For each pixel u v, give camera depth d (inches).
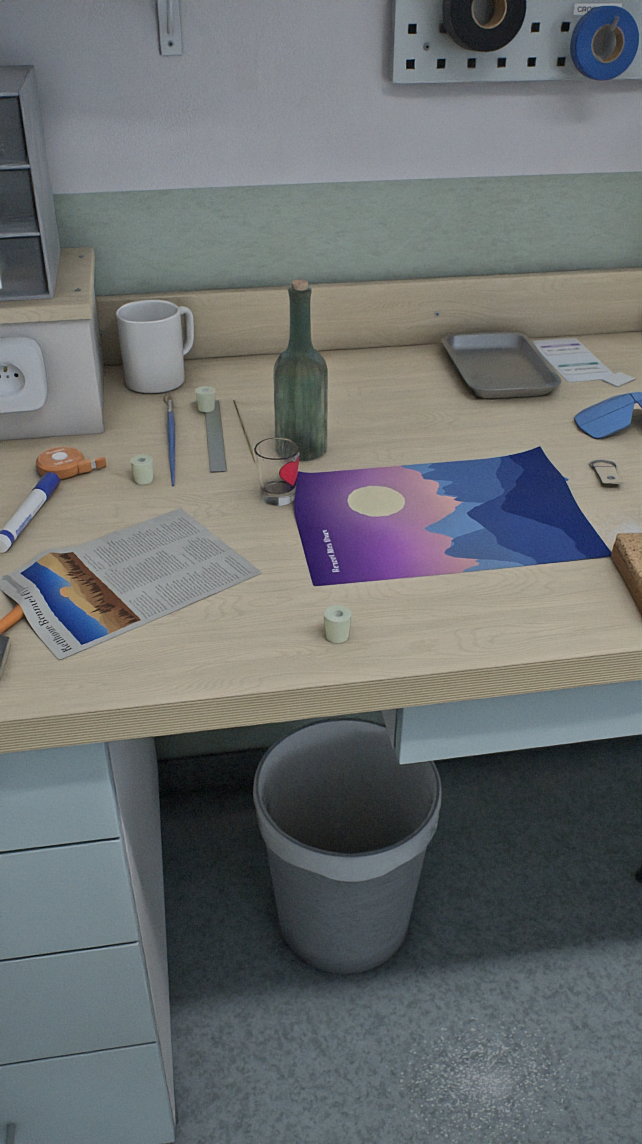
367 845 65.93
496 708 35.23
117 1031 42.84
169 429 45.94
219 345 53.00
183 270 51.19
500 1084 55.36
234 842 69.20
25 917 37.48
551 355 53.82
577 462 44.18
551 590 36.35
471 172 50.77
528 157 50.81
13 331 42.82
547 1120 53.73
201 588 36.32
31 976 39.63
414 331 54.41
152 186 48.57
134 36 44.71
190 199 49.22
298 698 32.23
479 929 63.56
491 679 33.21
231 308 51.94
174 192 48.90
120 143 47.20
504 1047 57.12
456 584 36.63
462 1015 58.74
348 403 48.93
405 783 61.16
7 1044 42.06
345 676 32.46
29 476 42.99
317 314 52.92
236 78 46.42
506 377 51.42
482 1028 58.07
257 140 48.17
